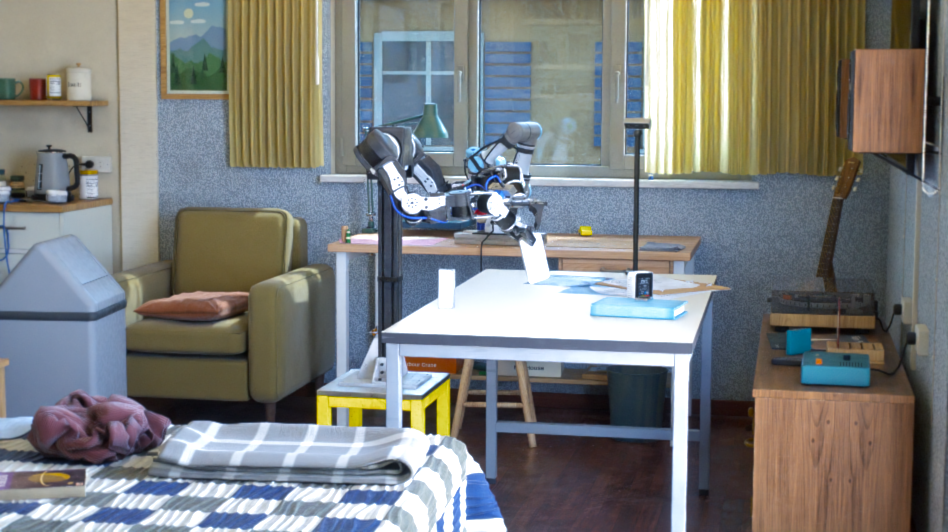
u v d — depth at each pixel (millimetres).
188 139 7008
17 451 3425
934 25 4535
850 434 4254
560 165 6774
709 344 5284
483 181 4765
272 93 6862
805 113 6425
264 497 3041
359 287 6921
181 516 2905
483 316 4310
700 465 5331
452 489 3398
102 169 7072
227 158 6981
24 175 7182
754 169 6500
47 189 6834
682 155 6523
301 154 6842
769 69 6415
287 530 2817
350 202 6890
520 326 4132
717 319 6627
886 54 4163
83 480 3081
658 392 6117
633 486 5455
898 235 5825
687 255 5908
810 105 6431
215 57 6939
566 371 6636
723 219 6581
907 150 4177
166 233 7074
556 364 6501
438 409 4933
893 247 6079
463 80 6786
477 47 6790
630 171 6714
